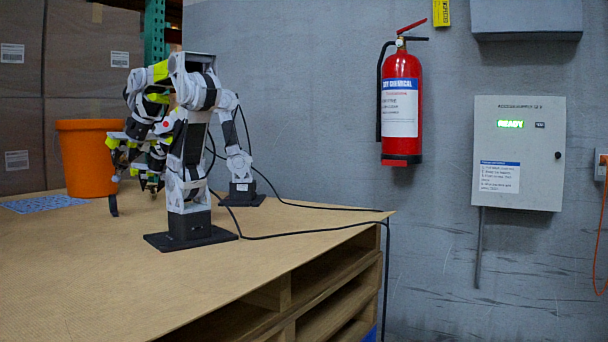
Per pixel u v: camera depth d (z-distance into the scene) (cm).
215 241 87.2
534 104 117.1
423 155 151.6
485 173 127.4
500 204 125.5
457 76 142.1
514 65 130.7
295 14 175.7
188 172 86.6
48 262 70.9
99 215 112.0
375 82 159.2
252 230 99.1
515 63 130.5
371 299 119.4
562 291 126.6
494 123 124.6
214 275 69.0
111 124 136.8
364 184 165.5
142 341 43.2
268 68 185.6
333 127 170.8
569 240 124.8
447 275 149.8
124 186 166.0
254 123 192.4
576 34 109.7
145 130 99.9
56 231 93.0
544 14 111.4
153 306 55.8
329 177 173.8
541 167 117.6
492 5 120.0
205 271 70.8
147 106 96.8
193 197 89.8
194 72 80.9
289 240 90.6
